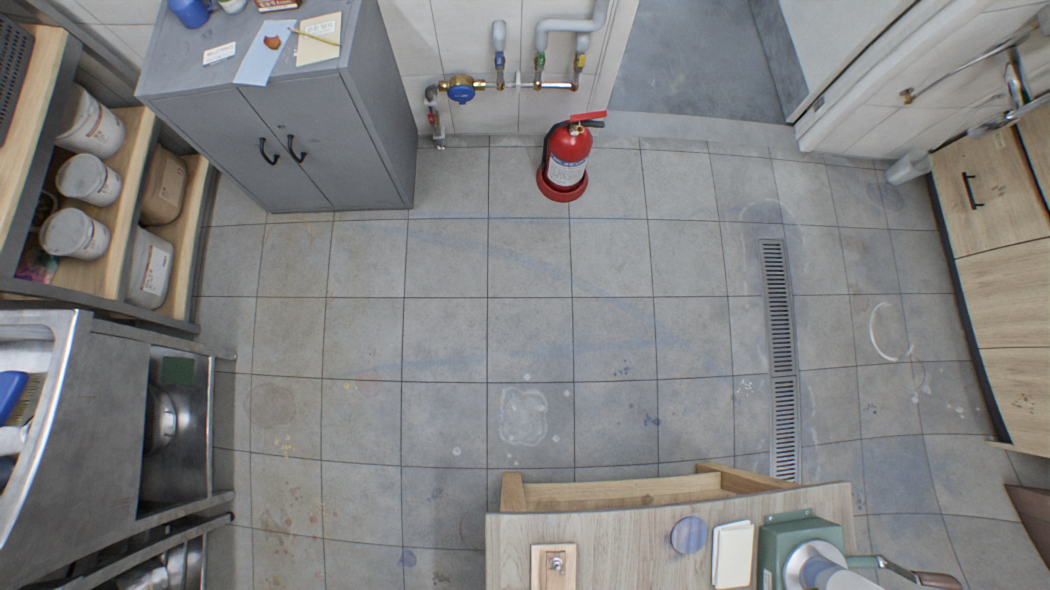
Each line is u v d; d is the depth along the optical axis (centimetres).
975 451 165.7
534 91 168.3
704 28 211.9
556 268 184.2
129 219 135.2
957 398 170.6
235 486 164.8
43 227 122.9
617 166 193.8
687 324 179.2
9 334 107.1
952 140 178.7
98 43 120.4
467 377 175.3
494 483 166.6
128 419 109.6
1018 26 124.3
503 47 136.3
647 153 195.2
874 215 189.8
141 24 119.2
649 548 88.3
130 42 125.6
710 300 181.2
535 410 172.5
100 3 112.7
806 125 187.3
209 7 105.7
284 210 184.5
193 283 183.5
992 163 161.8
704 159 194.8
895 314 179.1
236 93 106.9
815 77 170.9
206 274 184.3
